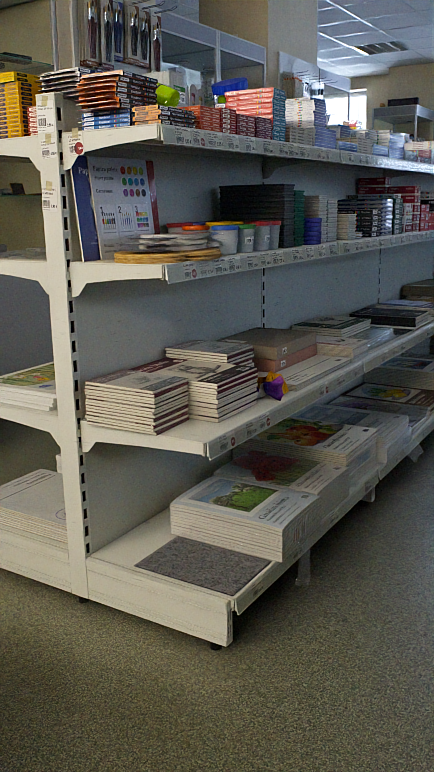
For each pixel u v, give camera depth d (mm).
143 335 2025
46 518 2035
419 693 1569
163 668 1677
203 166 2184
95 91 1571
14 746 1432
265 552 1890
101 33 3960
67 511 1911
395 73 9999
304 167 2774
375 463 2560
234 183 2348
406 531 2358
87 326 1822
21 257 1952
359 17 7312
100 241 1765
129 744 1435
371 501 2541
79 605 1952
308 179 2816
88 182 1738
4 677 1650
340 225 2552
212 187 2239
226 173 2299
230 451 2529
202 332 2285
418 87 9879
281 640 1778
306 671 1655
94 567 1903
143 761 1389
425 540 2291
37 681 1635
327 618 1869
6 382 2041
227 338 2367
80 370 1818
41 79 1682
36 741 1446
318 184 2900
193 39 4845
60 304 1761
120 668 1679
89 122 1628
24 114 1745
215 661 1699
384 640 1767
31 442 3337
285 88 5916
